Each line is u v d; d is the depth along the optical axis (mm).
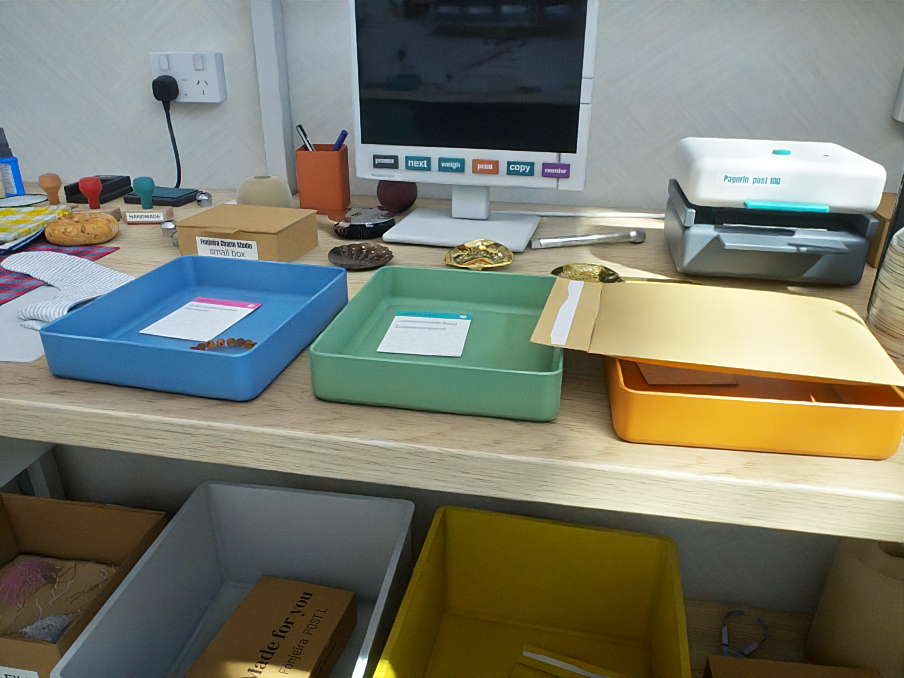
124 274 734
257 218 793
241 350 565
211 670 1017
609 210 1021
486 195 892
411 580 1007
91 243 840
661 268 774
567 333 489
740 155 694
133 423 480
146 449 488
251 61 1055
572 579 1162
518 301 642
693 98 962
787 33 907
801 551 1236
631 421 436
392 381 473
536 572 1173
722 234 700
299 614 1131
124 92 1113
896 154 942
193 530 1180
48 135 1171
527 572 1177
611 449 440
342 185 981
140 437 484
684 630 922
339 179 975
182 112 1109
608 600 1164
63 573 1227
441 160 856
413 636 1012
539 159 829
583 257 809
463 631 1212
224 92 1075
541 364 544
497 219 913
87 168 1183
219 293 685
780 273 712
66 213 933
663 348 454
